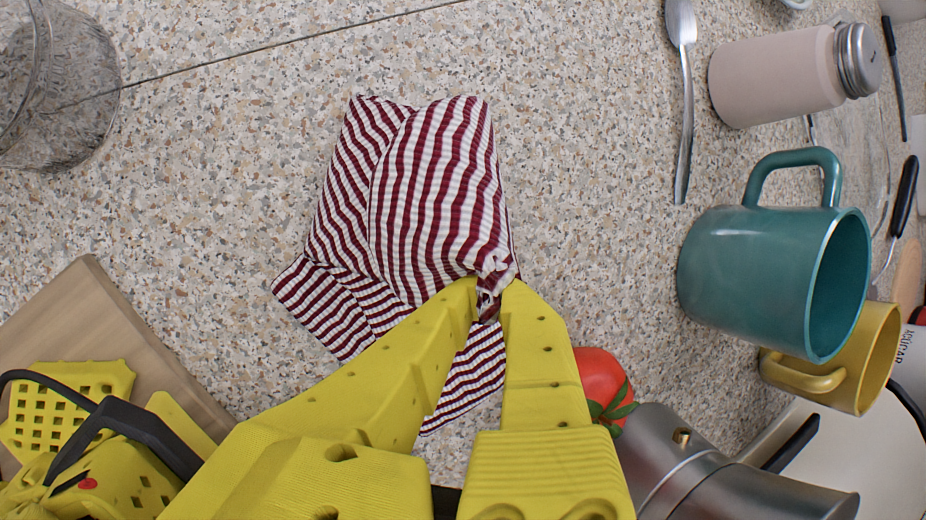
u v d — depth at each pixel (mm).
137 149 191
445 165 127
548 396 67
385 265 131
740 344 248
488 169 129
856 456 168
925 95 376
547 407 65
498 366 199
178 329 184
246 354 189
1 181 173
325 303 194
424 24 226
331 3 218
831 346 156
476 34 231
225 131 200
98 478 77
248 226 197
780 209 198
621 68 248
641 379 228
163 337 181
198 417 166
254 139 203
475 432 205
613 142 241
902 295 310
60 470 85
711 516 122
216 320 188
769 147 271
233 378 186
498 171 132
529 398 68
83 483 73
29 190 176
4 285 166
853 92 171
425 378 86
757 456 227
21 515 52
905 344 231
